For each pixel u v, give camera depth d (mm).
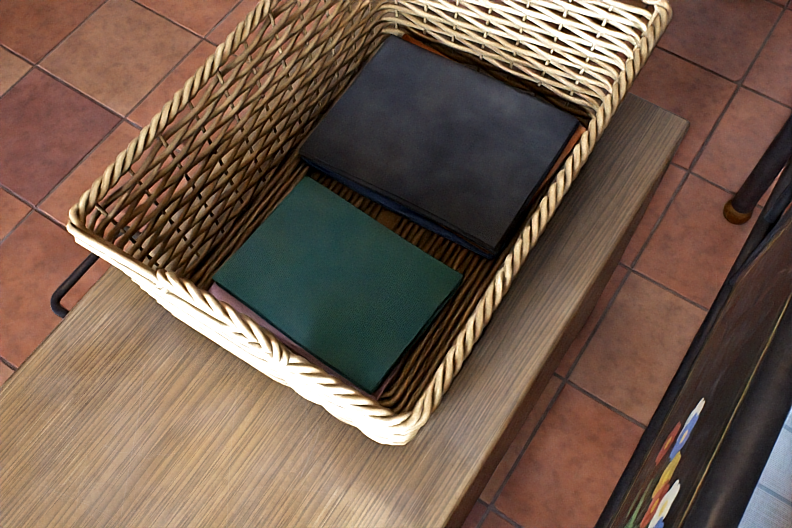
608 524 765
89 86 1669
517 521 1263
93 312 889
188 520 787
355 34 1067
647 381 1364
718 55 1684
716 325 825
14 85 1676
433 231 912
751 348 569
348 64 1010
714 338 784
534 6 908
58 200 1545
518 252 680
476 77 974
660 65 1673
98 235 702
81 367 860
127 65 1693
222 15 1753
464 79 973
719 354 696
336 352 830
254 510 790
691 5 1748
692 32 1713
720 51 1689
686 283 1446
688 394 740
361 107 959
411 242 914
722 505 418
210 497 797
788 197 891
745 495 423
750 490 425
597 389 1359
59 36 1733
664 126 993
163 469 810
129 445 821
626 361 1381
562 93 972
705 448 527
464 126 942
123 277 909
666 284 1445
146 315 887
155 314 887
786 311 482
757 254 828
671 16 806
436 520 784
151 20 1749
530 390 875
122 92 1661
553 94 984
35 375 857
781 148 1298
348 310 852
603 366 1377
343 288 864
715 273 1454
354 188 934
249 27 803
